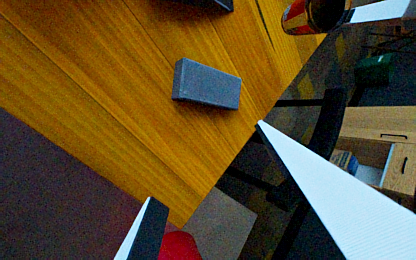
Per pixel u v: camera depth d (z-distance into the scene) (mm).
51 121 158
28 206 236
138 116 202
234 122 294
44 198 245
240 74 292
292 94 1739
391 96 2420
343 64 2456
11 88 142
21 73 144
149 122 210
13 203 227
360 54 2848
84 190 272
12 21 139
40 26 148
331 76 2253
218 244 457
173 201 240
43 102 154
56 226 256
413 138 1475
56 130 161
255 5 298
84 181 271
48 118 157
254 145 1463
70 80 163
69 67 162
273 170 1665
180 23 222
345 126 1921
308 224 1841
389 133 1612
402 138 1522
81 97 169
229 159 296
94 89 175
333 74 2285
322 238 1692
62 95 161
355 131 1812
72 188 263
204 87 223
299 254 1698
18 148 225
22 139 227
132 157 202
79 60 166
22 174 230
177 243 348
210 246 441
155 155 218
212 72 228
